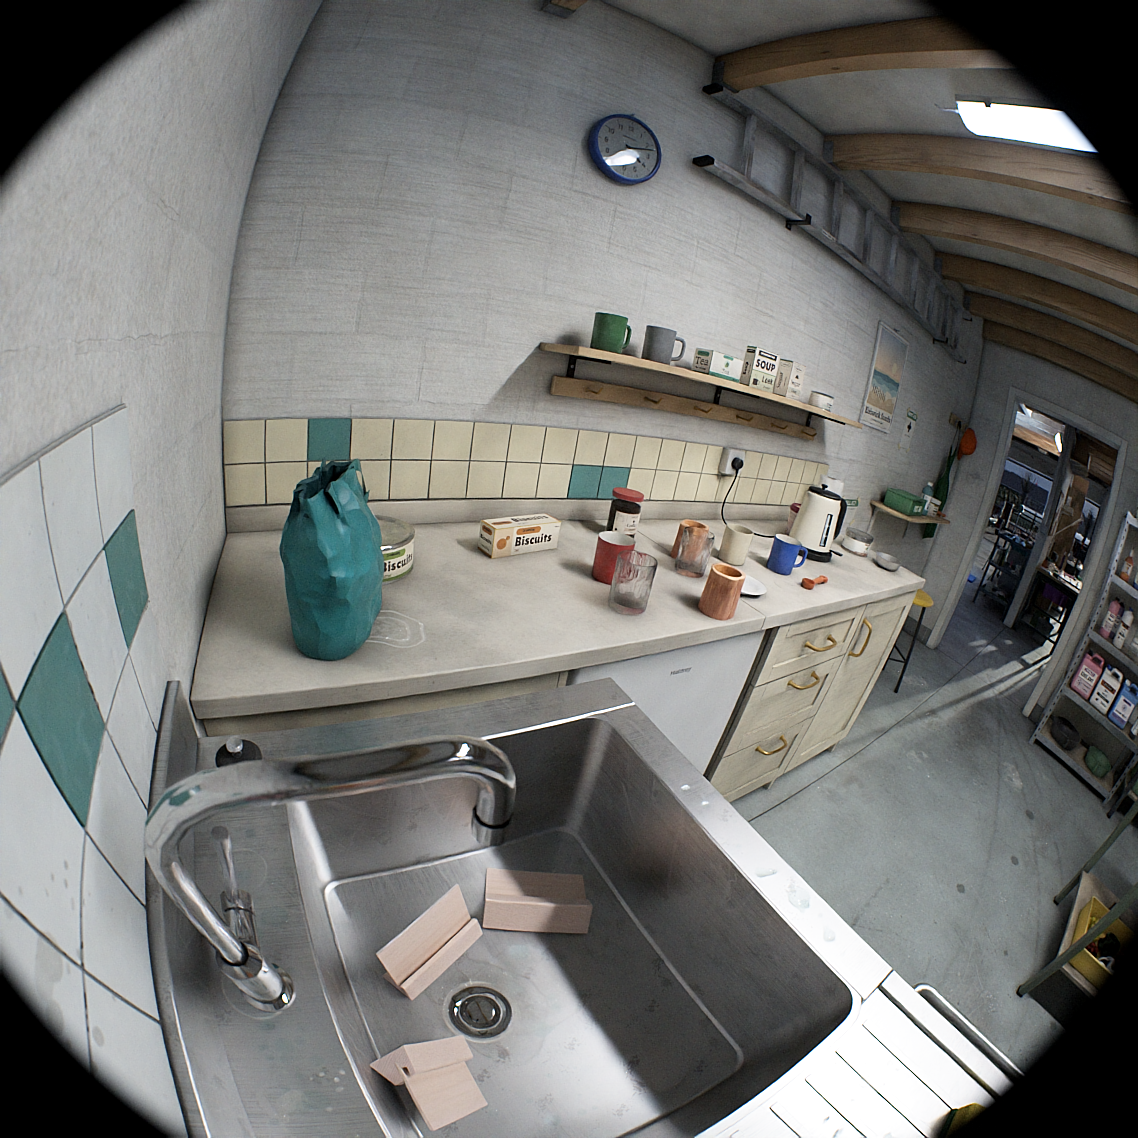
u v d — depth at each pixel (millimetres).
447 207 912
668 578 1169
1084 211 546
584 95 870
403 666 707
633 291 1217
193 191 353
